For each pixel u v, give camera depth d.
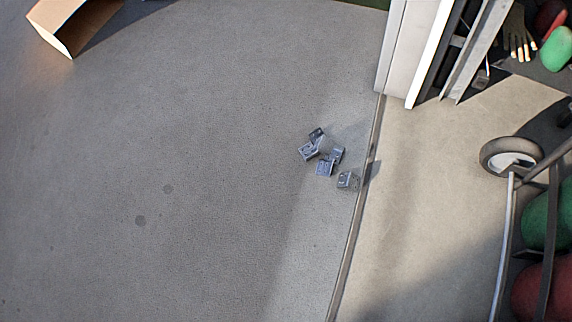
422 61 0.824
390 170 0.967
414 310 0.825
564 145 0.638
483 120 1.005
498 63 0.870
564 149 0.640
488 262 0.851
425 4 0.686
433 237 0.891
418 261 0.871
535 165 0.779
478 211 0.905
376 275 0.867
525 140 0.763
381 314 0.829
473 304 0.813
